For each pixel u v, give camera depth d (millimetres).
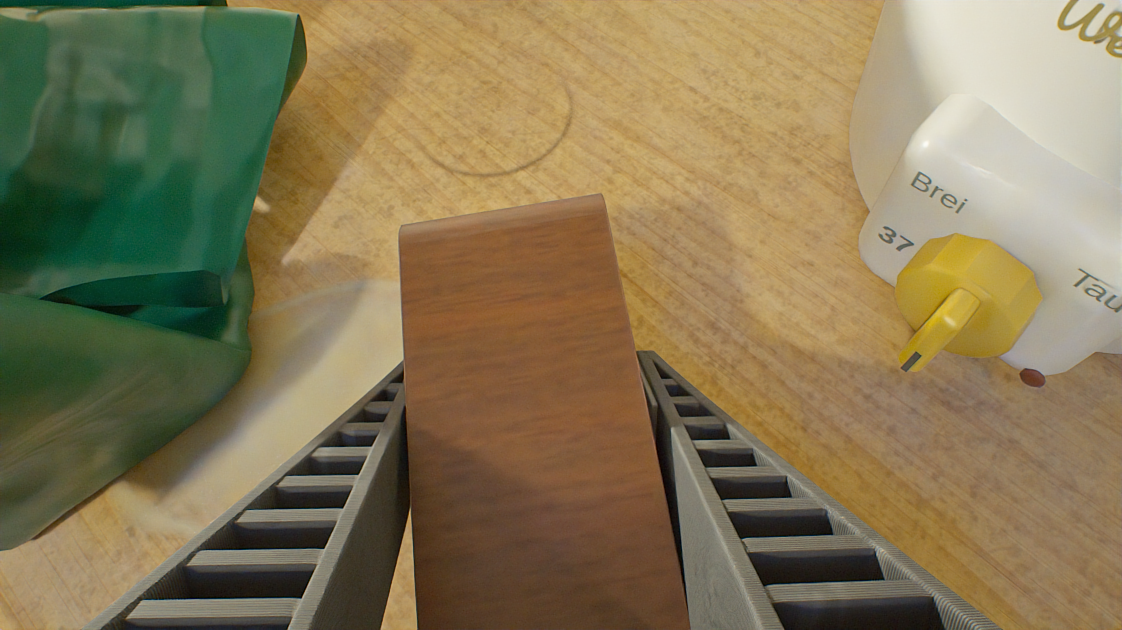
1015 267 145
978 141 142
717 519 89
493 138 235
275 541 90
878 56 182
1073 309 144
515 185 226
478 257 132
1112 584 164
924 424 184
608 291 127
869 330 196
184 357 164
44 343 125
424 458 116
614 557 107
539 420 117
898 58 169
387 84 249
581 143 231
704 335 199
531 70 247
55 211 168
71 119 164
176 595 80
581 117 236
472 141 235
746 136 228
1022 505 174
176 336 165
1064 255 138
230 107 189
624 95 239
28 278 170
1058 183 137
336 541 85
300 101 248
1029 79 136
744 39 246
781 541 85
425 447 116
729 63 242
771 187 219
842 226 211
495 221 135
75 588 180
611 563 107
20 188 160
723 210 217
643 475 112
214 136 188
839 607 75
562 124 235
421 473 115
